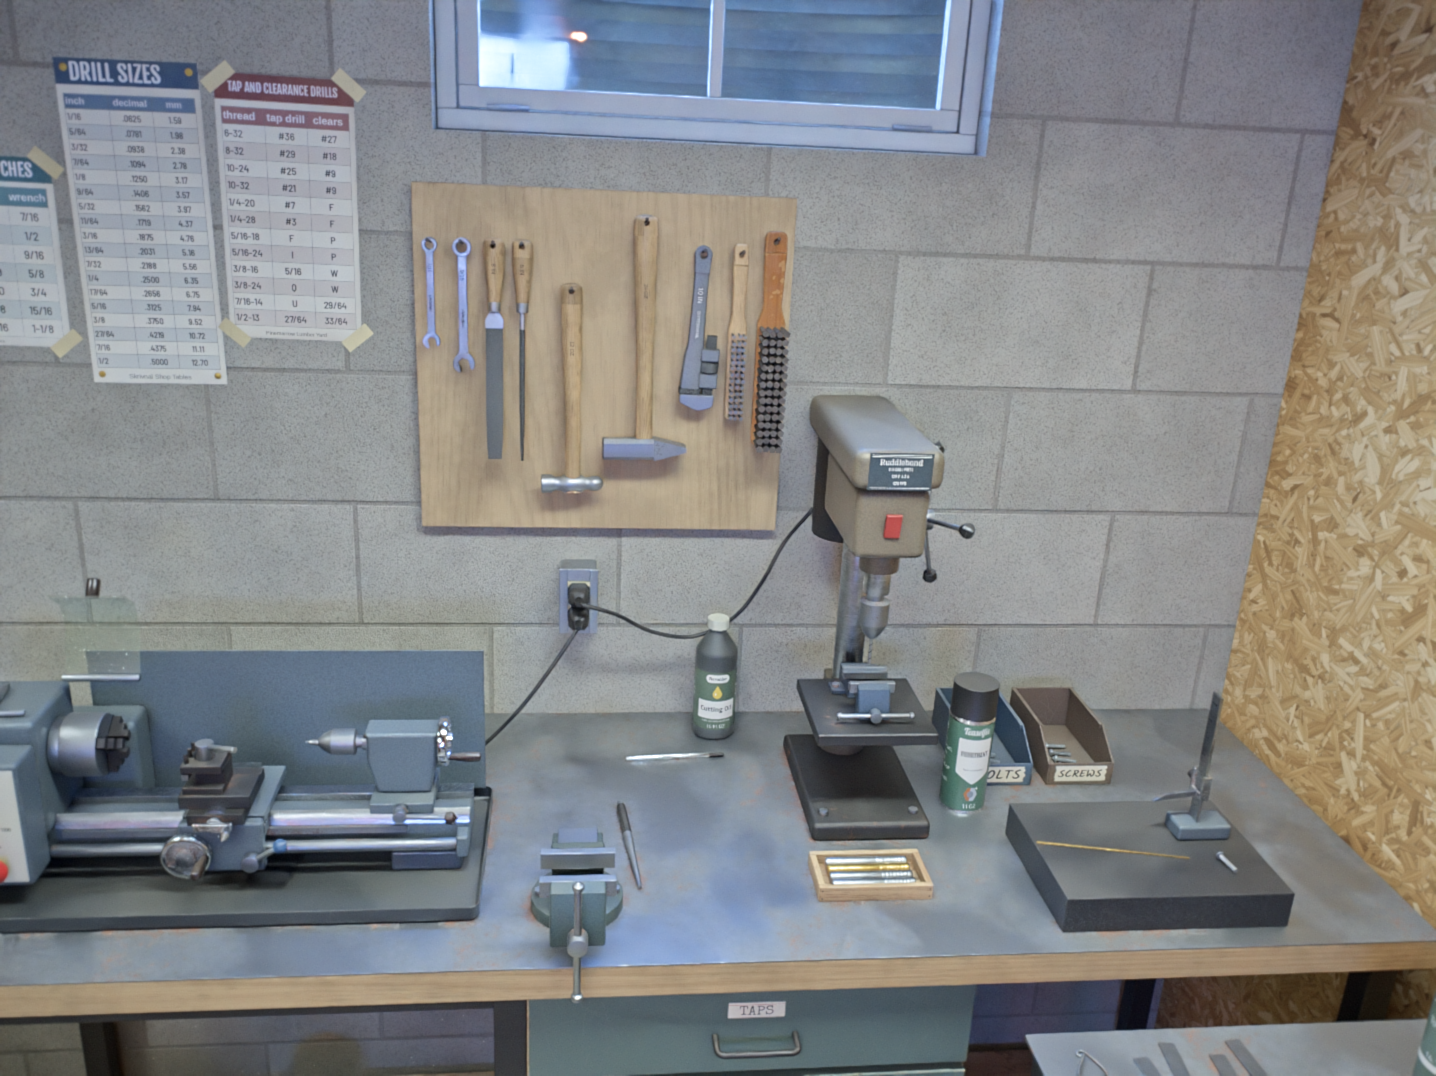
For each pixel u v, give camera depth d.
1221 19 1.812
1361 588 1.814
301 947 1.475
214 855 1.552
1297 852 1.778
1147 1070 1.433
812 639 2.077
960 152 1.884
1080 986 2.389
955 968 1.529
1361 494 1.816
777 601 2.047
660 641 2.048
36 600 1.909
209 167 1.730
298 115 1.719
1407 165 1.723
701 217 1.807
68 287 1.762
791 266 1.845
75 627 1.931
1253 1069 1.443
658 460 1.924
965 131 1.875
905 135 1.867
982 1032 2.401
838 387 1.936
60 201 1.723
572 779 1.869
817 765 1.889
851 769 1.882
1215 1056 1.460
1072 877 1.602
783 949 1.516
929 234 1.871
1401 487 1.729
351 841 1.593
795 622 2.063
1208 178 1.889
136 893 1.553
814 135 1.852
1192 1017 2.293
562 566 1.948
